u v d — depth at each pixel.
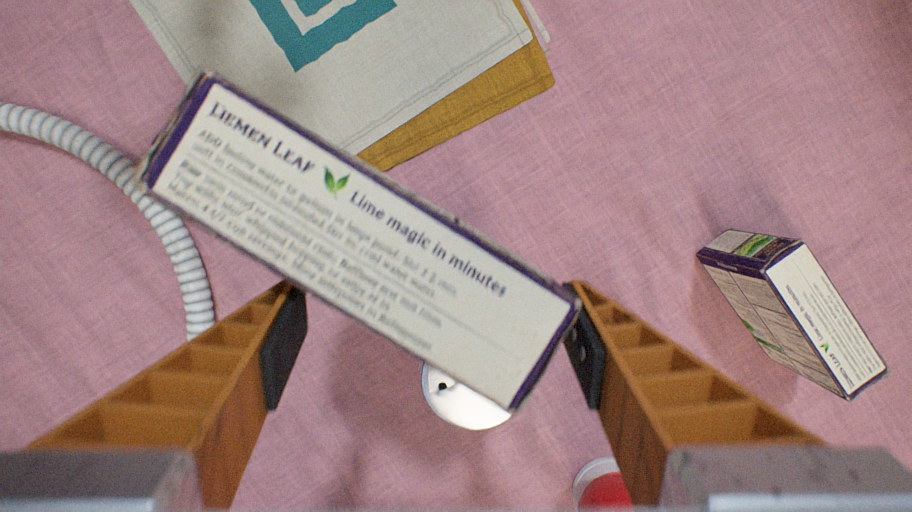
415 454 0.378
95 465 0.074
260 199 0.114
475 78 0.349
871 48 0.358
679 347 0.110
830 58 0.358
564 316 0.115
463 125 0.353
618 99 0.357
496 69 0.349
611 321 0.128
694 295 0.372
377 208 0.114
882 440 0.388
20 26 0.340
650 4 0.351
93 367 0.364
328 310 0.365
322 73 0.345
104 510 0.068
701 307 0.373
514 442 0.379
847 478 0.073
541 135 0.357
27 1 0.338
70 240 0.355
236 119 0.113
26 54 0.342
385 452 0.377
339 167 0.113
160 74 0.346
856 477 0.074
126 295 0.360
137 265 0.358
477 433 0.378
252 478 0.376
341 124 0.348
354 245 0.114
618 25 0.352
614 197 0.363
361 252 0.114
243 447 0.101
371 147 0.351
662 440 0.084
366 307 0.115
